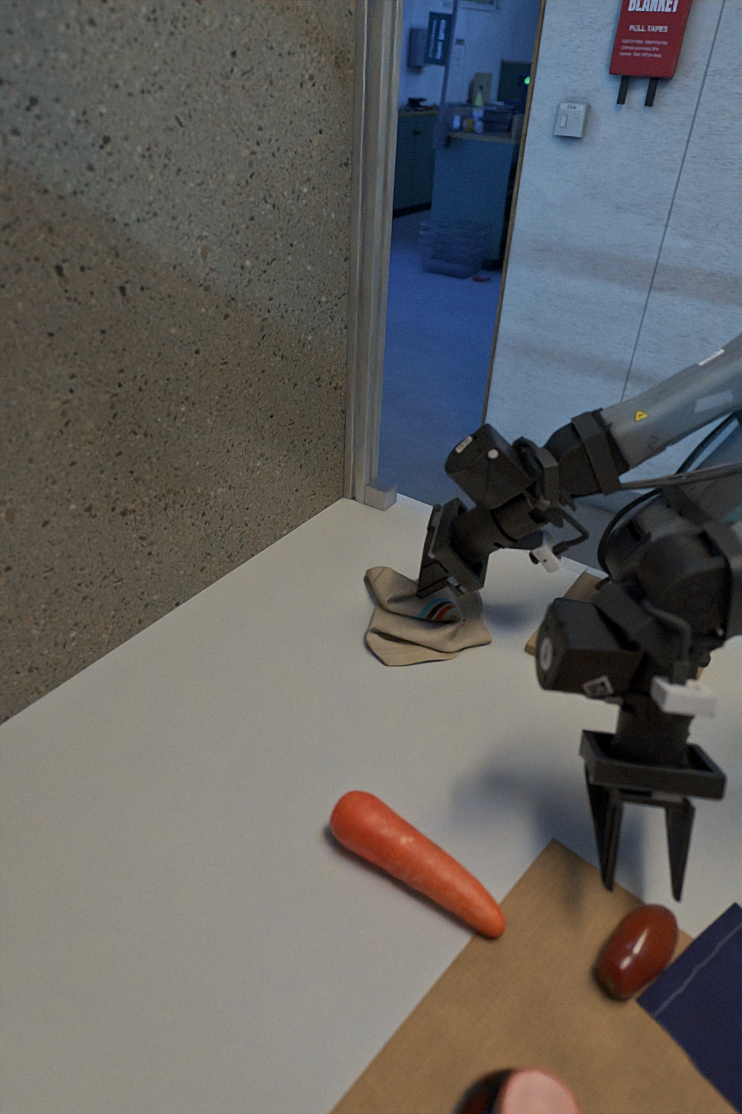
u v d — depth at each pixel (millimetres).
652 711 568
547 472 744
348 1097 510
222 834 678
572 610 587
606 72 2119
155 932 601
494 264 5668
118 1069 521
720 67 1967
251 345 881
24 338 640
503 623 944
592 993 573
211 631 908
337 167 893
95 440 742
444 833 688
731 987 579
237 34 707
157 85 657
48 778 720
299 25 766
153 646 881
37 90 574
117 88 627
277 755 755
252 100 750
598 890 644
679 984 579
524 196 2408
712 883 658
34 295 633
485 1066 529
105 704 802
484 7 7847
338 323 1010
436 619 908
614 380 2519
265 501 1019
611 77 2118
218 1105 506
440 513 865
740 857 681
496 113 5162
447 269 5654
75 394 703
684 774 566
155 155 681
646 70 2030
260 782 727
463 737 785
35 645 774
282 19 745
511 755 768
